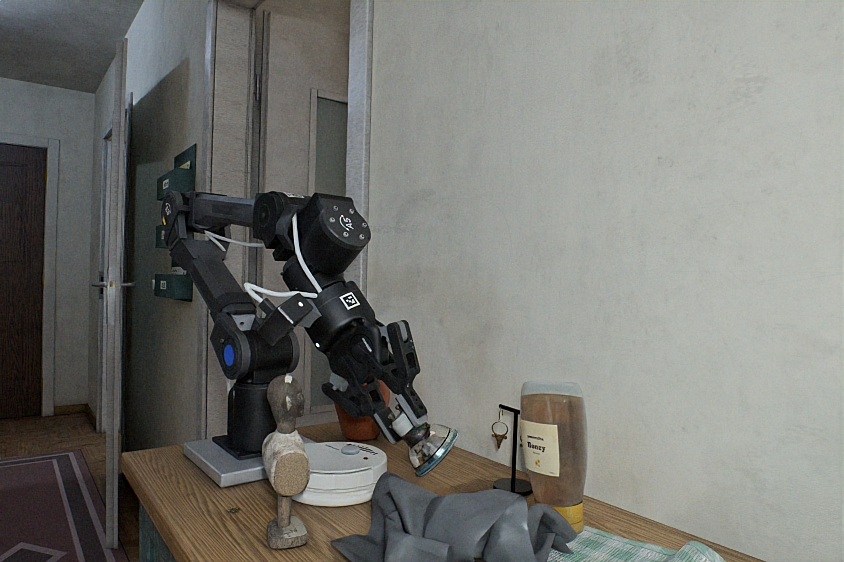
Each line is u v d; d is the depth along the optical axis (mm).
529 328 715
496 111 769
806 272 467
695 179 546
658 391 573
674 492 556
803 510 464
